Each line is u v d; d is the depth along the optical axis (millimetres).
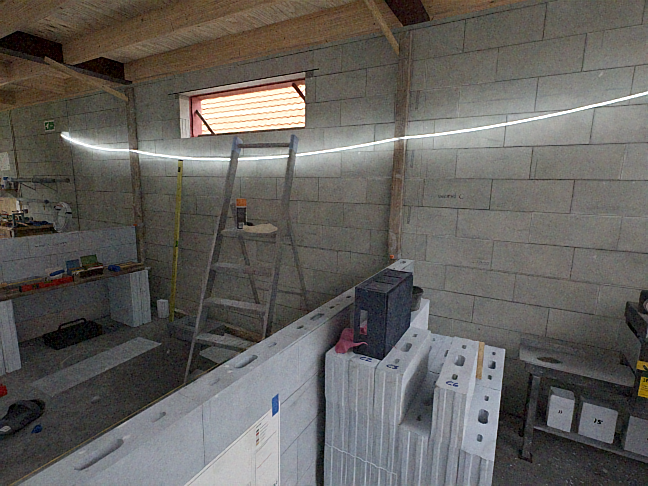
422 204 2493
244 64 3214
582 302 2097
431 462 1192
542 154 2092
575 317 2126
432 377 1549
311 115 2840
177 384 2684
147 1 2557
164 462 784
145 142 3956
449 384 1148
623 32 1837
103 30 3025
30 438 2099
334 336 1501
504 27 2097
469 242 2370
